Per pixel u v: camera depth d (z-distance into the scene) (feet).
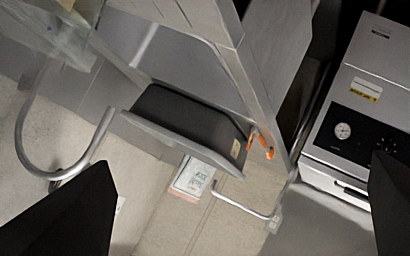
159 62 4.956
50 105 4.723
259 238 8.255
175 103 5.071
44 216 0.226
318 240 7.994
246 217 8.395
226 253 8.335
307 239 8.044
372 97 6.053
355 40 6.278
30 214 0.229
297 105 8.622
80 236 0.247
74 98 4.973
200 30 2.642
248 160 8.617
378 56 6.152
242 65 2.937
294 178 8.343
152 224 8.782
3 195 4.579
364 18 6.315
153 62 4.974
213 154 4.755
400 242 0.226
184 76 4.852
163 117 5.039
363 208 7.537
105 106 5.628
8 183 4.583
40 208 0.235
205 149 4.746
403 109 5.919
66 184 0.262
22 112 4.094
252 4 2.668
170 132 4.887
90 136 5.698
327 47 7.804
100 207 0.277
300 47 4.404
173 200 8.788
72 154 5.488
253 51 3.068
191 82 4.819
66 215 0.232
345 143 6.003
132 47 4.880
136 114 5.121
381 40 6.189
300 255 8.011
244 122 4.929
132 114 5.057
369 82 6.105
